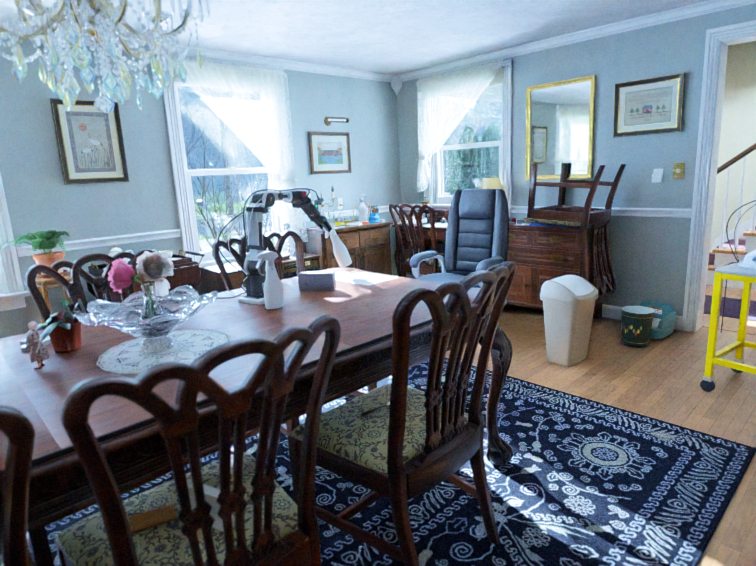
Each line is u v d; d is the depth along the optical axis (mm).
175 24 3225
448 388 1462
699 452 2182
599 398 2749
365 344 1512
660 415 2530
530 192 3871
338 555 1695
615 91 3780
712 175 3512
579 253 3830
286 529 1204
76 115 3358
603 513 1833
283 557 1122
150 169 3752
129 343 1603
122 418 1089
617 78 3785
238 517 1023
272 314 1872
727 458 2127
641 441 2294
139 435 1059
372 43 3953
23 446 699
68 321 1606
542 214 3849
